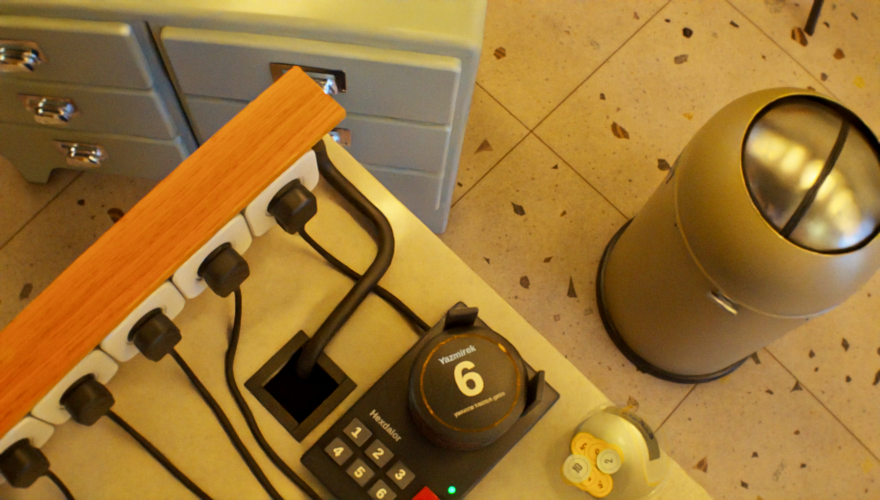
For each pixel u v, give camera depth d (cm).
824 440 178.0
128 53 122.7
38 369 68.7
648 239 151.8
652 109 197.7
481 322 85.9
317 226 90.6
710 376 178.5
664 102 198.5
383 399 83.2
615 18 204.2
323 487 83.2
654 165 193.7
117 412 83.9
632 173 192.8
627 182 192.2
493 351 77.0
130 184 185.5
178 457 83.1
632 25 203.9
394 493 81.0
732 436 177.3
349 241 90.4
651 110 197.7
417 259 90.2
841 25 208.7
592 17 203.8
